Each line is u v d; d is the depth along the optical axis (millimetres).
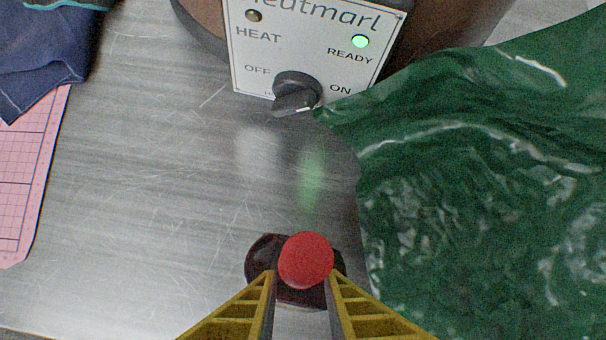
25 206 291
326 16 214
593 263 277
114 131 326
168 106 341
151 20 370
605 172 252
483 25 287
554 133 247
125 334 274
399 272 286
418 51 286
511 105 242
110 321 275
